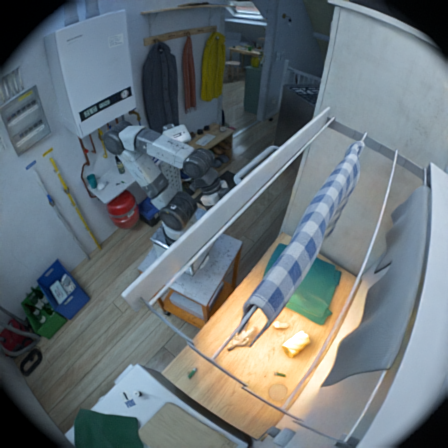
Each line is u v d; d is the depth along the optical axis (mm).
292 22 2630
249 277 1135
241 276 2102
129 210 1948
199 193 2663
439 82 422
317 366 881
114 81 1177
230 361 901
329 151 893
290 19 2378
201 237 373
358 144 515
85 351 1598
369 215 947
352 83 647
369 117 690
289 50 3055
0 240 1210
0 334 1329
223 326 992
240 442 700
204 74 2039
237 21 3879
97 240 2172
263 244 2304
